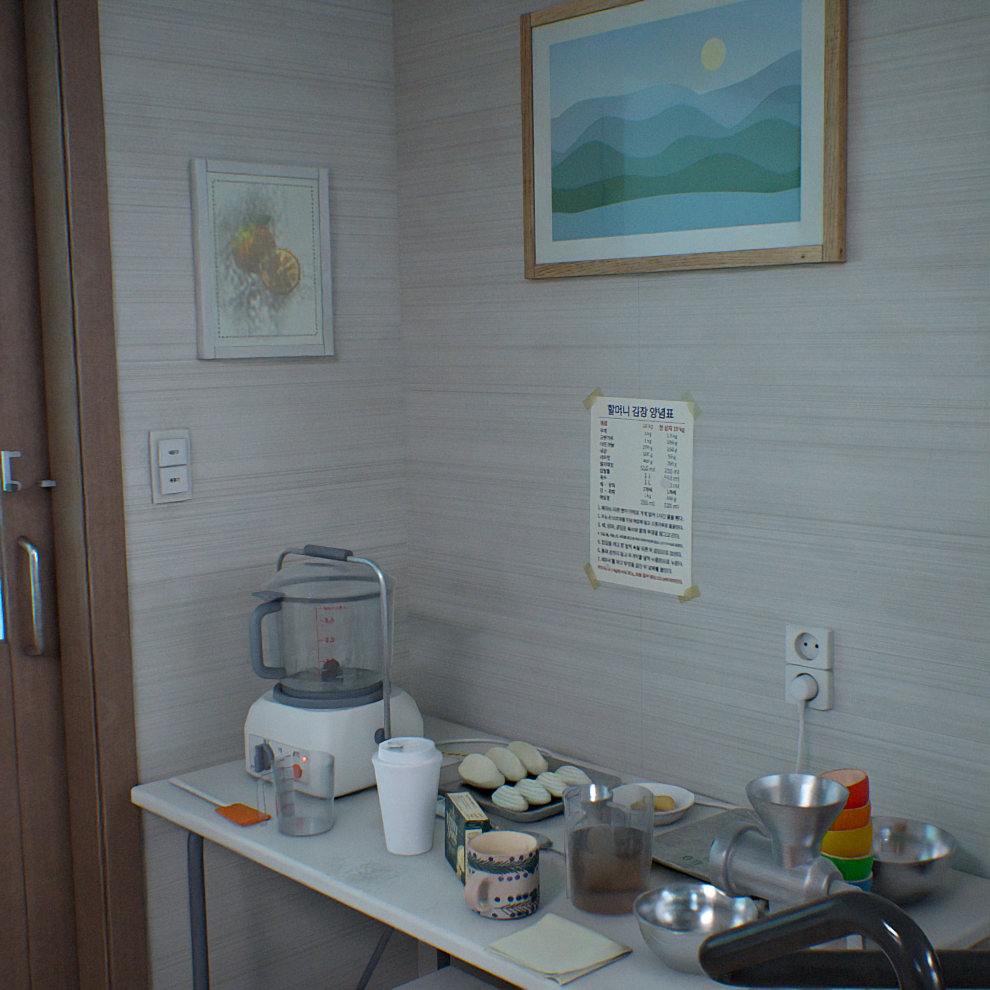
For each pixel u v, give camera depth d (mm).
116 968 2265
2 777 2240
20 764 2259
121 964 2271
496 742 2420
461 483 2497
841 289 1887
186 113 2248
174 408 2274
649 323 2141
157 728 2297
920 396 1816
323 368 2468
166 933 2338
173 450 2263
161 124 2220
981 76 1714
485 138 2367
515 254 2341
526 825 2016
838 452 1916
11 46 2160
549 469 2330
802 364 1945
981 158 1724
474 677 2522
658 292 2122
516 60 2295
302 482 2456
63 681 2280
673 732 2185
